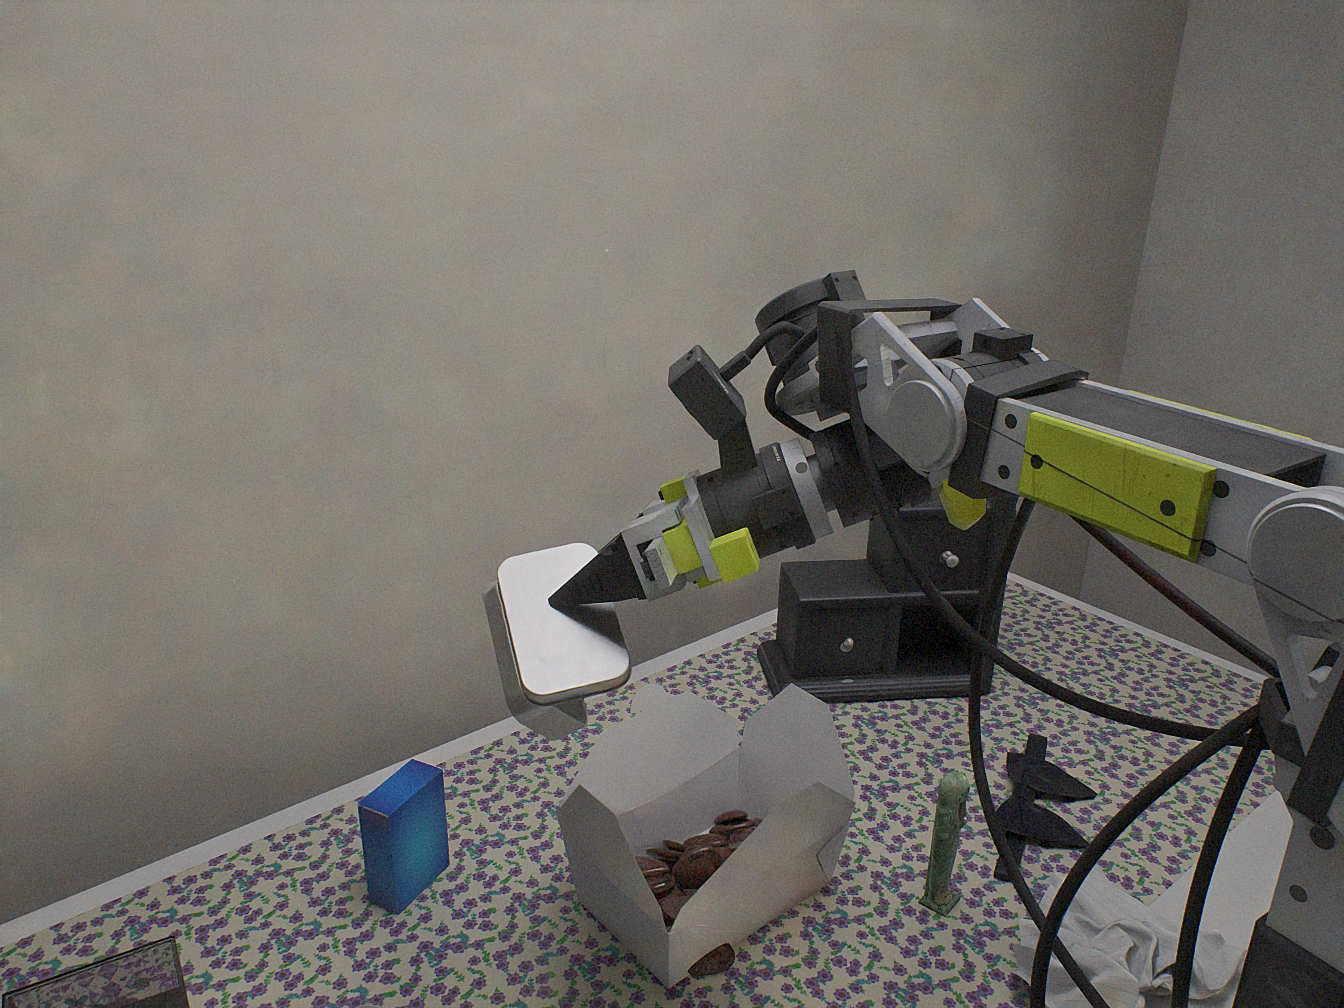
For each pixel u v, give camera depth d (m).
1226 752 1.045
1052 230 1.599
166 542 0.892
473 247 0.991
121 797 0.935
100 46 0.755
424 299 0.975
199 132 0.812
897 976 0.780
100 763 0.914
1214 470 0.394
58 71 0.743
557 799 0.960
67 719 0.884
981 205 1.468
